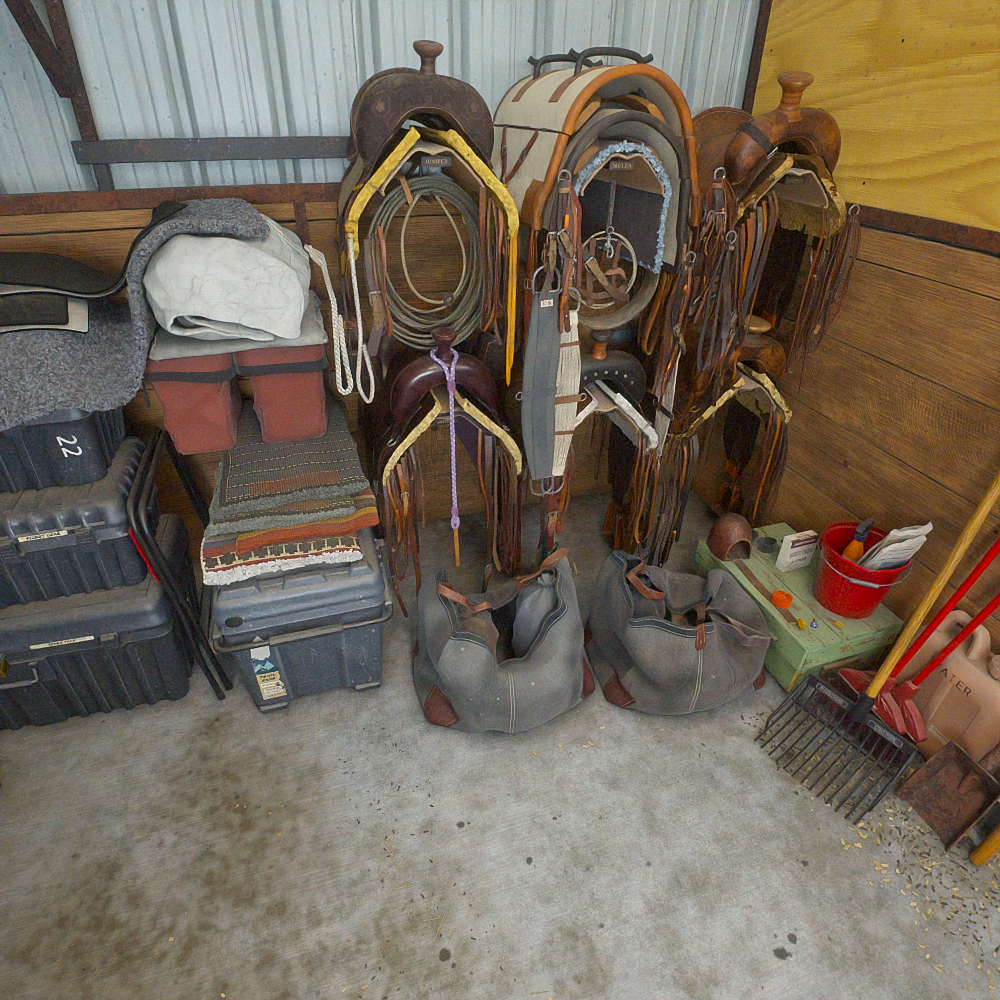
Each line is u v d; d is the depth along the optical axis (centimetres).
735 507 280.2
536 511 304.9
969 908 153.0
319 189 209.2
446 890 156.5
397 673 217.0
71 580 176.3
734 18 226.2
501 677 179.4
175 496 250.9
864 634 202.1
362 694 209.0
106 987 136.1
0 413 146.2
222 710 202.0
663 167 174.3
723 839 168.7
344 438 201.2
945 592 193.2
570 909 153.2
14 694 183.2
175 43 183.9
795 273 223.7
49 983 136.1
